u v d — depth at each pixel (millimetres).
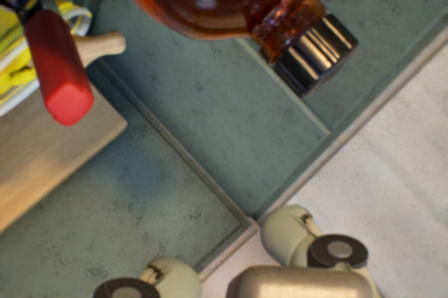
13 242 1031
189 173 1089
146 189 1074
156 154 1087
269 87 907
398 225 897
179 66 996
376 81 797
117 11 1016
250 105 948
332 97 849
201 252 1068
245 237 1086
